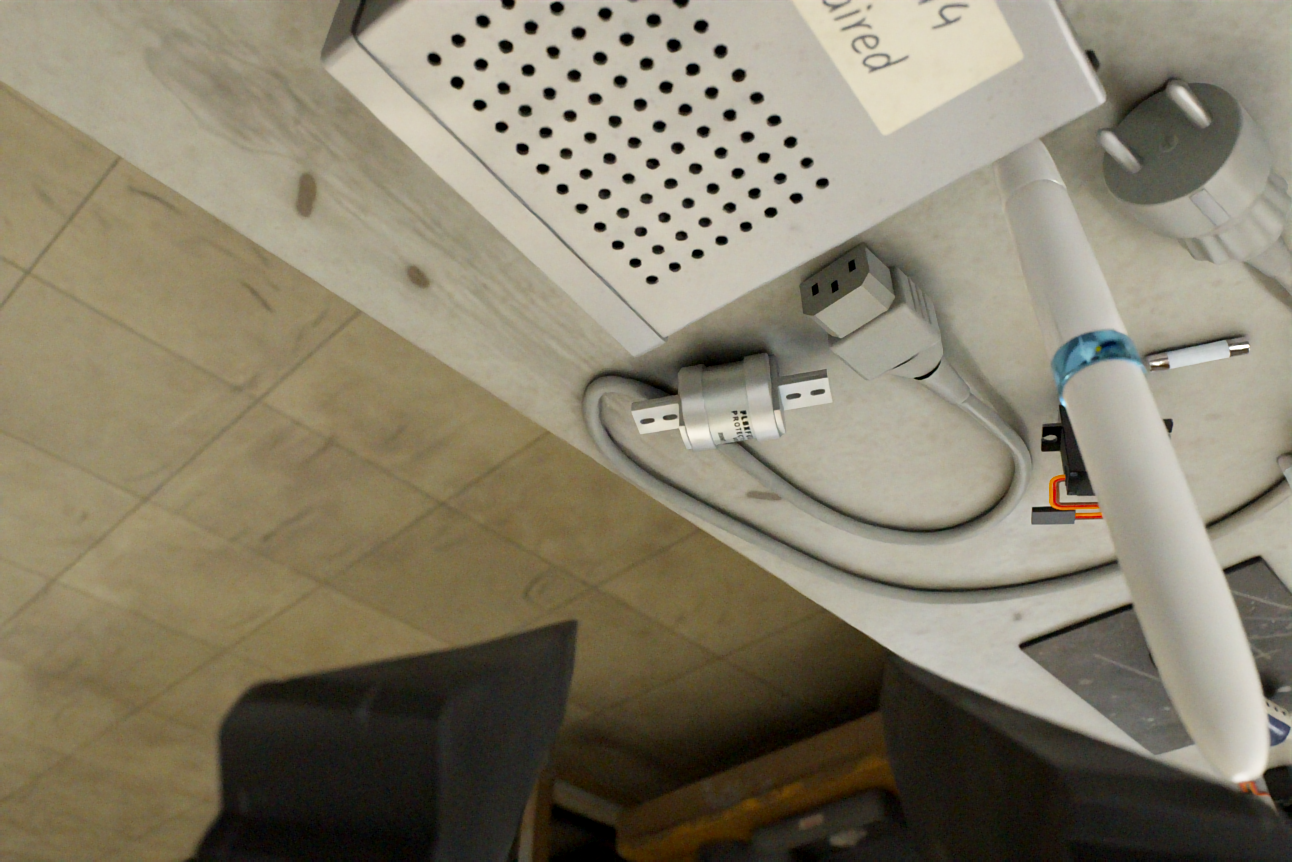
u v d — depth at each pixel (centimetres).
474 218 33.7
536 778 19.4
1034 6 22.3
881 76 23.5
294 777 14.3
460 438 162.3
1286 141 31.3
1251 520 43.6
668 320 29.0
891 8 22.4
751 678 214.7
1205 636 19.8
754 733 232.2
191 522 178.7
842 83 23.7
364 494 172.7
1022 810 14.7
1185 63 29.5
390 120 24.4
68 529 180.5
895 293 34.1
